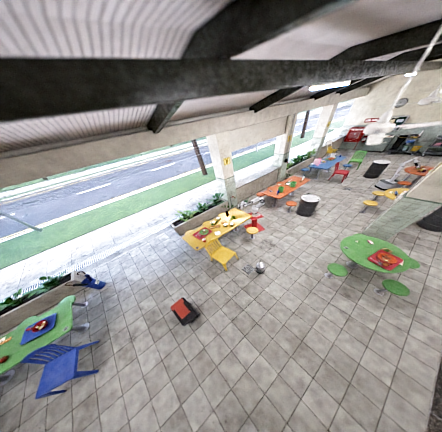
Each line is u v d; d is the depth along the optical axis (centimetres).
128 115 188.6
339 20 117.4
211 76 101.3
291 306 255.9
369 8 106.5
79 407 195.0
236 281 305.7
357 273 285.7
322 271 298.2
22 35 69.8
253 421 168.6
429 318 219.2
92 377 216.9
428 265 279.9
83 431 179.0
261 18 72.5
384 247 252.7
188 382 199.9
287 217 446.7
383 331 214.5
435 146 616.1
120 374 215.5
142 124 236.2
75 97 71.0
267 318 246.5
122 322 271.8
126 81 78.3
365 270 288.3
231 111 329.0
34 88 63.1
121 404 192.2
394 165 623.2
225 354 217.6
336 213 431.5
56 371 199.0
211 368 207.8
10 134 146.2
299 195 535.7
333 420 162.3
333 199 488.5
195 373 205.9
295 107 431.3
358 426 157.4
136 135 236.1
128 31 83.9
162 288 315.4
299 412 169.3
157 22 82.7
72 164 209.6
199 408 181.1
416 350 195.4
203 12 80.8
